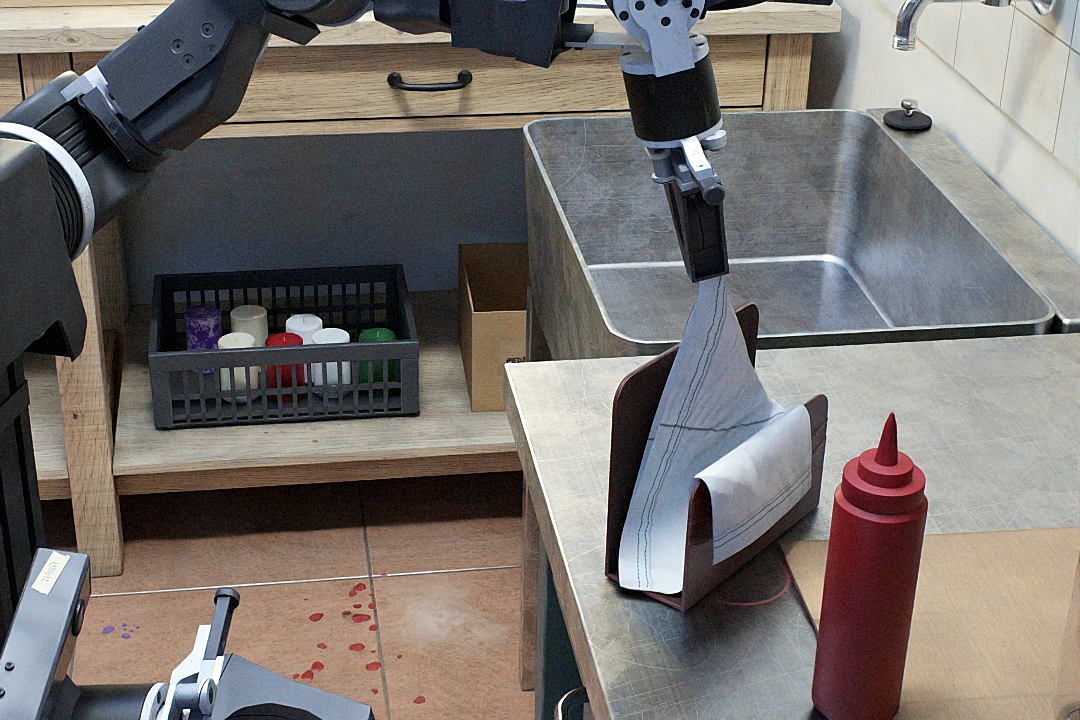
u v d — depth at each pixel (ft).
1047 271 5.996
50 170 3.585
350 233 10.679
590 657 3.845
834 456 4.610
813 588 4.049
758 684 3.757
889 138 7.135
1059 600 4.028
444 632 8.826
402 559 9.387
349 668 8.550
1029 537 4.259
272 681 2.823
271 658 8.606
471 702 8.343
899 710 3.665
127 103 3.710
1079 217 6.203
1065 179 6.296
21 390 3.612
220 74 3.695
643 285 7.375
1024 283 5.933
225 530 9.597
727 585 4.079
